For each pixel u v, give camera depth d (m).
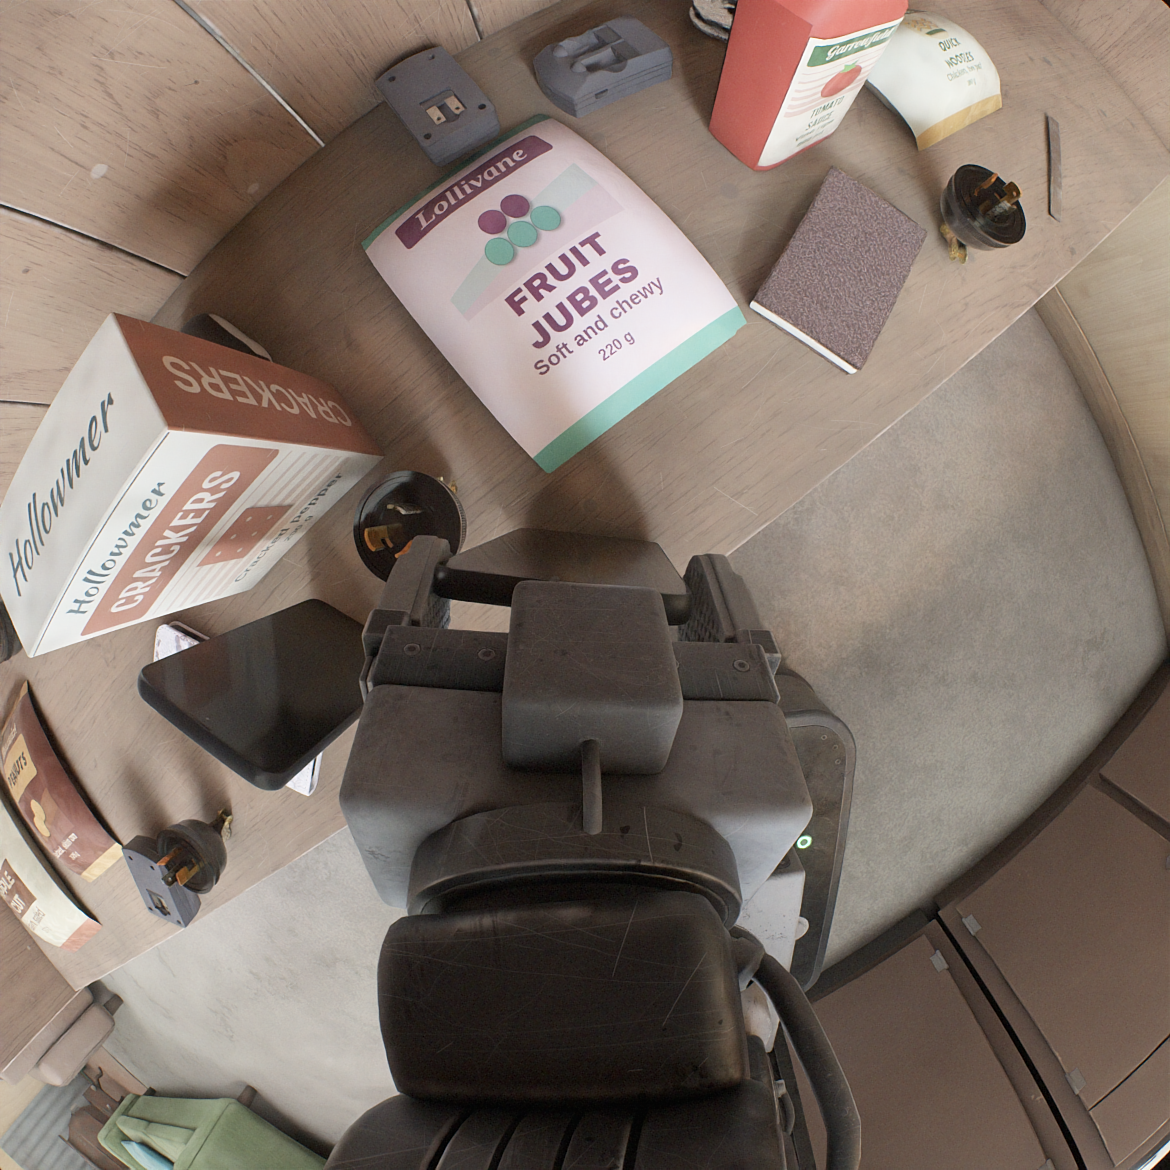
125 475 0.148
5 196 0.131
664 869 0.091
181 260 0.306
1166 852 0.475
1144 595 0.813
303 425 0.247
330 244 0.316
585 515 0.330
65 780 0.376
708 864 0.097
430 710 0.121
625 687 0.103
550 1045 0.071
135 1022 1.238
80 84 0.113
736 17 0.171
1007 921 0.675
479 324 0.291
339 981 1.056
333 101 0.270
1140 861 0.516
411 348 0.323
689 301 0.291
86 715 0.382
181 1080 1.288
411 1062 0.073
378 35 0.233
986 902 0.749
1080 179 0.259
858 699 0.887
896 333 0.301
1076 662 0.846
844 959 0.957
